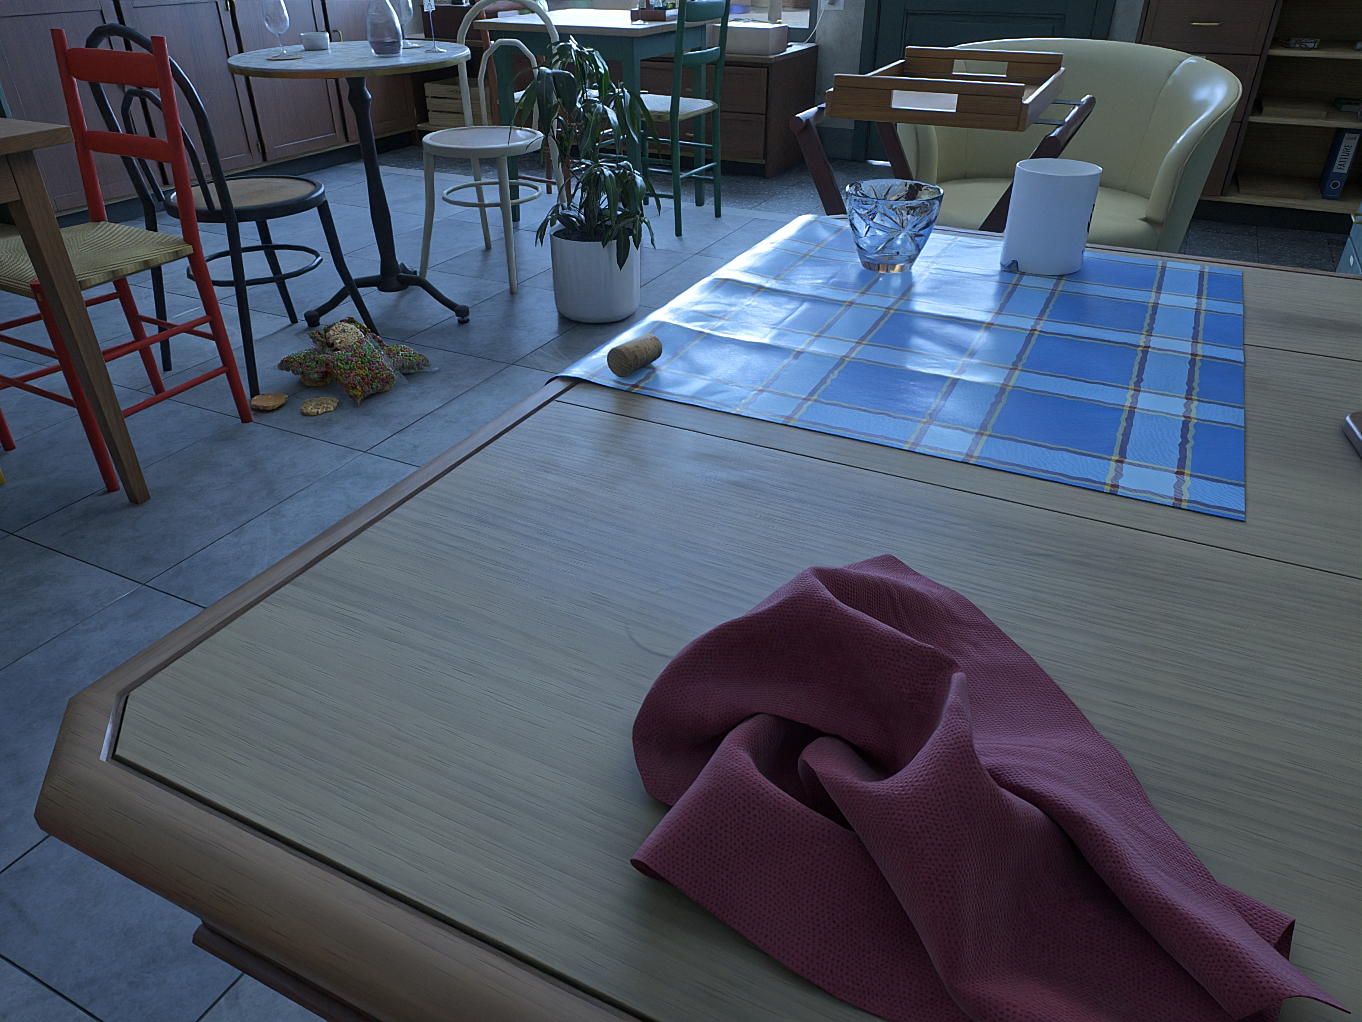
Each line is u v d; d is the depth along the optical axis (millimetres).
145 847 368
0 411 2233
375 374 2509
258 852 361
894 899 330
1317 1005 309
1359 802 381
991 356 777
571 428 667
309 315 2953
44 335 2922
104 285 3332
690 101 3882
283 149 4628
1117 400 704
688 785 385
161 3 3930
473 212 4183
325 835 368
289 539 1942
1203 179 2376
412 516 568
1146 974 310
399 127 5275
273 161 4617
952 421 674
